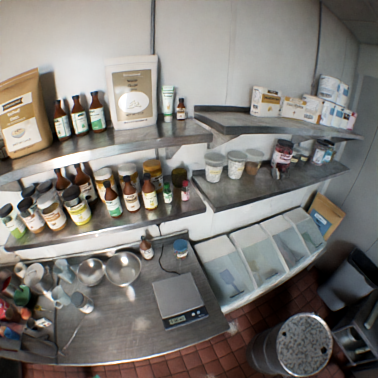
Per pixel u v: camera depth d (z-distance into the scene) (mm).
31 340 440
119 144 454
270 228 1431
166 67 587
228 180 930
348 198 1387
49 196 520
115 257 992
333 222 1381
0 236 621
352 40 699
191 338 686
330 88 762
